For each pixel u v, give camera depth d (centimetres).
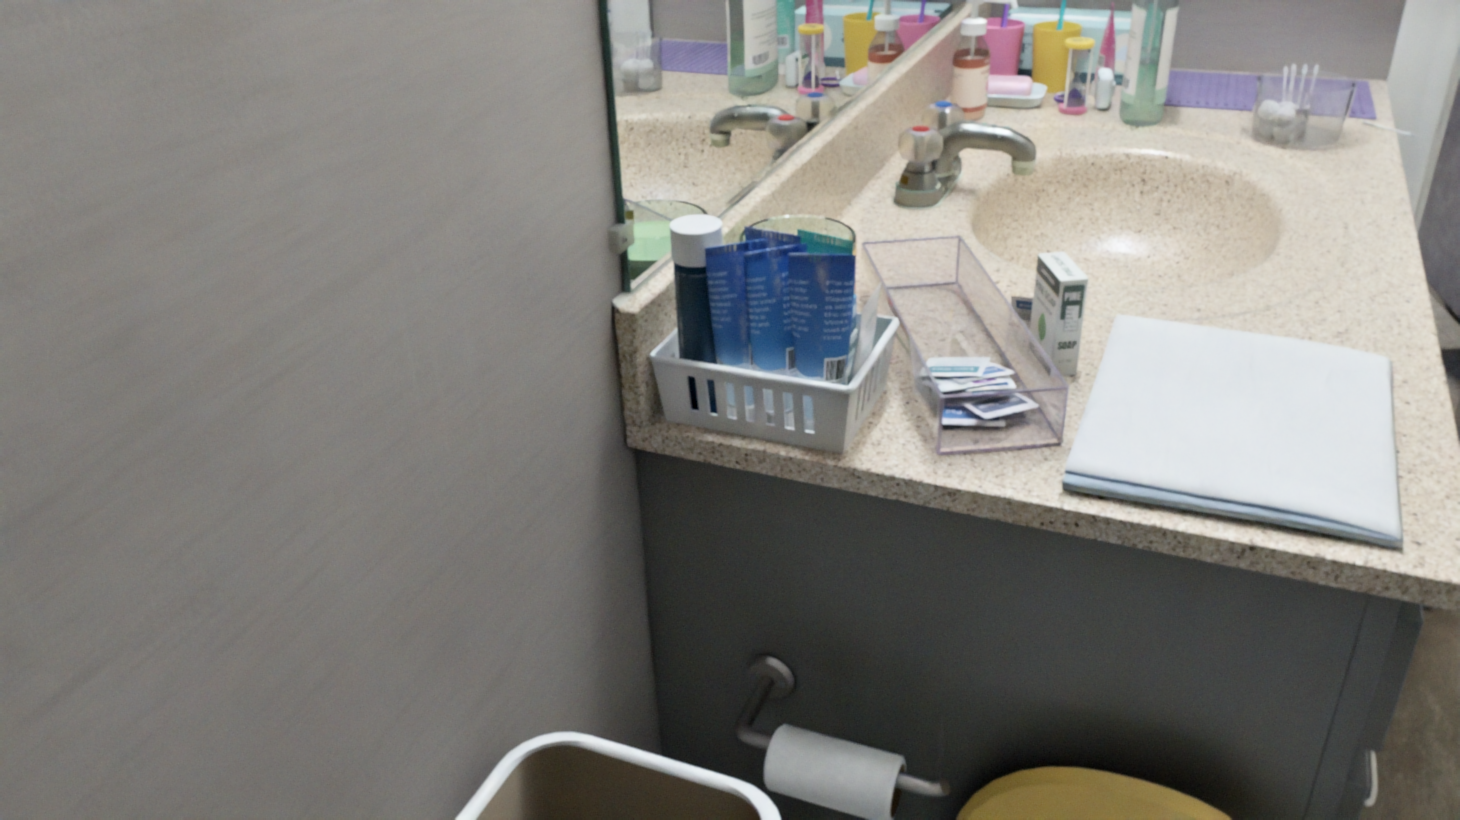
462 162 67.6
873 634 94.5
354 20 57.5
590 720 96.2
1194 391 90.8
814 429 87.1
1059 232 150.2
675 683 106.5
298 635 61.3
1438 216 230.5
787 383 85.2
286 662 60.7
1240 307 107.2
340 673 65.0
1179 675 84.8
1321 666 80.0
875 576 91.6
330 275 59.0
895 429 90.1
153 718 53.1
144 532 50.9
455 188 67.4
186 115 49.3
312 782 64.3
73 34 43.9
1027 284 113.4
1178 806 84.8
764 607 97.8
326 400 60.2
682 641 103.6
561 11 74.6
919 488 84.3
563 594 88.1
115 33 45.6
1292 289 110.1
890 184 138.8
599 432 89.2
